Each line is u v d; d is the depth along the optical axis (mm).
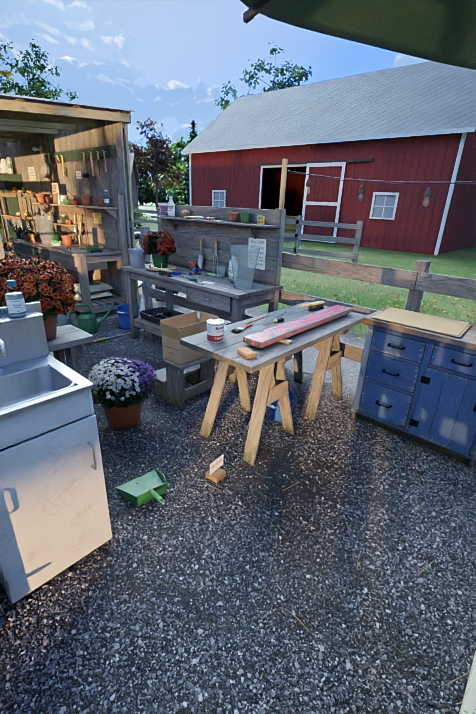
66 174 5684
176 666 1319
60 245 5315
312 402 2895
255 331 2502
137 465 2323
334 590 1612
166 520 1931
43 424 1359
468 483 2289
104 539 1735
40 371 1571
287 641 1408
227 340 2314
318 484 2230
